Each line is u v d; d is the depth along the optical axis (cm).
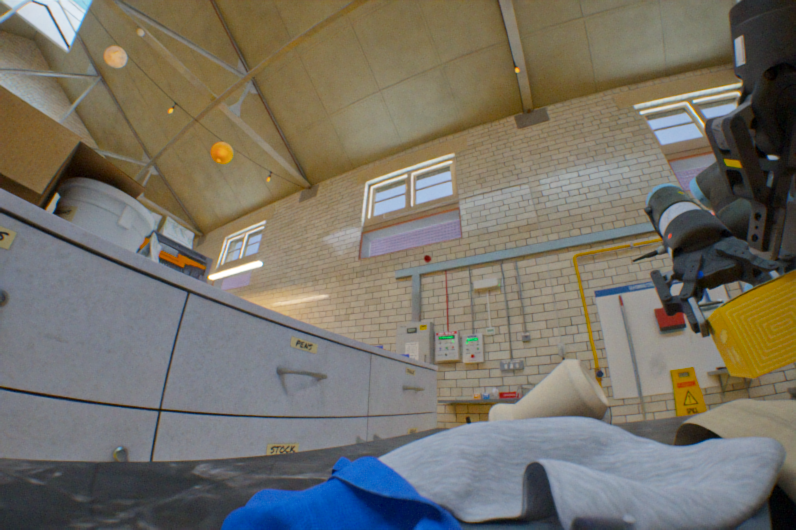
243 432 48.4
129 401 33.0
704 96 282.4
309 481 20.3
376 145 489.8
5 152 29.7
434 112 434.4
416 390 117.5
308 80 443.9
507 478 9.7
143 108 541.8
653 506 5.3
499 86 387.9
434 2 339.3
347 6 277.6
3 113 29.8
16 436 20.3
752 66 11.5
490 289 320.3
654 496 5.5
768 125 11.8
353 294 408.1
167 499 12.2
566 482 6.5
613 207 289.4
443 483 9.2
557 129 362.3
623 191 290.0
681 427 9.7
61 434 24.5
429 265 364.7
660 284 27.3
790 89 10.6
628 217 277.5
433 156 446.1
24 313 23.8
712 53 272.5
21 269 24.1
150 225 62.3
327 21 292.4
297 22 389.2
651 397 209.0
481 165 396.7
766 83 11.1
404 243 440.5
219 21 404.2
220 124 529.1
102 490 10.9
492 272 328.3
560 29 320.9
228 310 51.6
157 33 430.7
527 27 331.0
